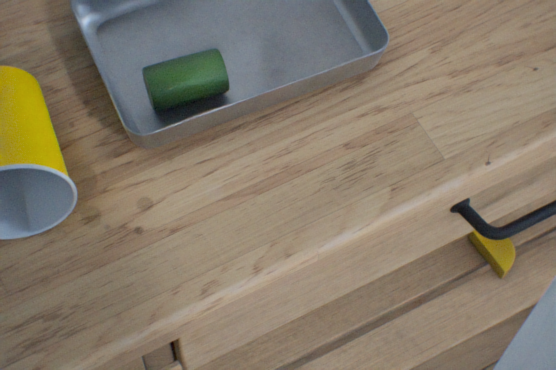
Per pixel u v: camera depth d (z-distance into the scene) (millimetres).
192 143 702
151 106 714
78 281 652
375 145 705
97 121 709
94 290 649
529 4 767
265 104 705
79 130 706
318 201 683
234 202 681
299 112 716
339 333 1279
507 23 758
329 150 702
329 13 756
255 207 680
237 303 669
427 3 765
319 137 707
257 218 676
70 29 747
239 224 674
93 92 721
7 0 758
